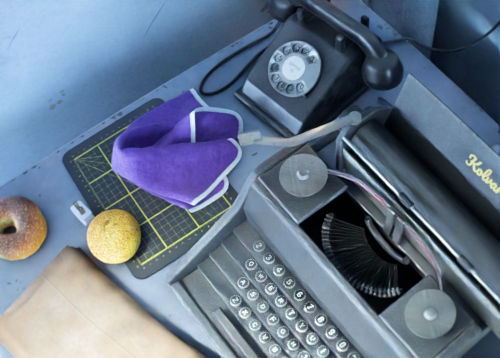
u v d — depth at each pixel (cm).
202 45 119.8
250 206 74.6
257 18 123.7
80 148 94.9
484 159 63.4
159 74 118.2
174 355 74.9
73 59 103.0
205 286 78.6
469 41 106.7
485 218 65.0
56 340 77.3
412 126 70.0
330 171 71.7
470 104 92.5
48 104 106.3
